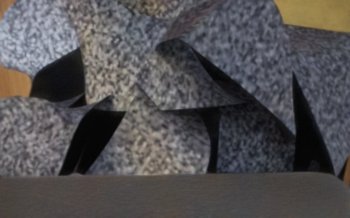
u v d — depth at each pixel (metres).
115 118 0.191
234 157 0.175
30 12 0.187
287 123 0.166
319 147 0.187
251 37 0.168
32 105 0.169
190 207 0.068
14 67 0.192
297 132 0.193
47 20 0.186
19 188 0.074
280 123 0.178
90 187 0.073
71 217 0.066
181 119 0.170
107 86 0.176
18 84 0.352
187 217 0.065
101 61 0.178
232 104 0.171
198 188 0.073
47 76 0.194
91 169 0.172
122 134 0.170
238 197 0.070
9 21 0.188
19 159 0.170
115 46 0.179
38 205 0.069
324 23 0.335
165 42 0.178
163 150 0.167
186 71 0.174
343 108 0.180
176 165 0.166
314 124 0.191
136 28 0.180
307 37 0.190
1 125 0.173
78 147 0.194
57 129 0.165
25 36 0.188
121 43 0.179
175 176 0.076
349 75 0.184
